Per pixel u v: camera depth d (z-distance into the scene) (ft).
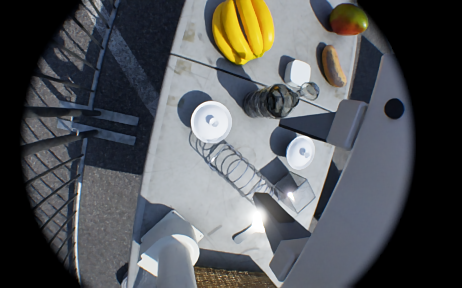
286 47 1.585
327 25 1.675
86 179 3.442
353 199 0.166
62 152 3.237
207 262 1.707
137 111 3.533
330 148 1.909
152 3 3.268
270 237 0.323
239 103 1.544
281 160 1.751
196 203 1.578
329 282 0.164
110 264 3.825
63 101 3.078
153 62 3.470
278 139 1.705
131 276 1.516
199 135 1.358
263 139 1.661
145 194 1.445
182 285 0.940
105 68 3.242
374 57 5.124
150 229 1.495
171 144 1.442
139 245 1.494
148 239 1.389
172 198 1.512
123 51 3.283
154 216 1.493
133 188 3.735
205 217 1.623
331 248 0.175
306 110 1.744
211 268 1.692
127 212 3.771
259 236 1.826
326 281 0.168
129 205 3.762
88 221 3.562
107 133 3.400
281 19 1.531
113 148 3.510
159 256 1.230
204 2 1.335
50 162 3.188
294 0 1.536
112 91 3.346
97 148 3.423
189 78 1.401
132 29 3.257
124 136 3.498
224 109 1.370
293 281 0.209
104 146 3.456
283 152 1.743
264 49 1.347
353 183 0.169
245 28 1.217
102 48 2.739
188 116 1.444
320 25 1.652
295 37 1.595
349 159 0.179
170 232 1.329
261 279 1.750
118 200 3.683
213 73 1.446
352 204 0.166
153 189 1.457
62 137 2.121
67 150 3.261
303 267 0.202
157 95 3.590
